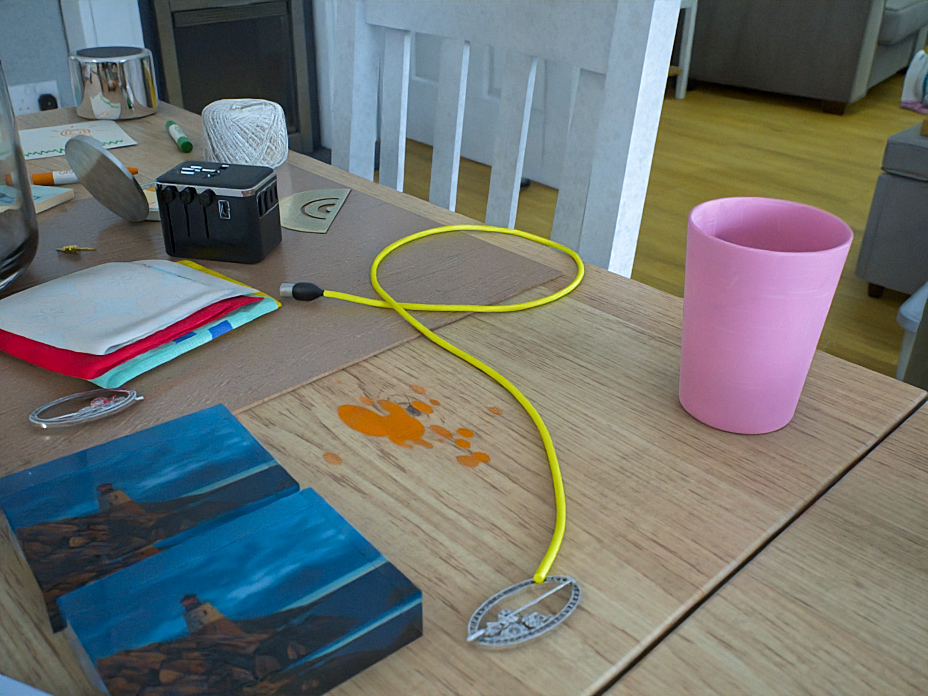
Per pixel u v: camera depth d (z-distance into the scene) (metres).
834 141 3.619
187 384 0.471
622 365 0.500
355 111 0.971
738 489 0.403
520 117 0.825
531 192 3.025
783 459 0.423
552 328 0.538
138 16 2.591
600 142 0.732
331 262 0.614
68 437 0.427
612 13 0.706
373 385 0.478
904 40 4.381
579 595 0.342
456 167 0.909
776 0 3.925
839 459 0.424
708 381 0.434
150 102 0.952
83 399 0.457
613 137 0.721
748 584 0.350
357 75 0.956
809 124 3.846
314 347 0.508
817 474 0.413
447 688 0.305
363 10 0.931
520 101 0.821
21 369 0.483
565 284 0.593
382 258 0.621
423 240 0.651
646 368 0.497
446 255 0.627
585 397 0.470
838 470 0.417
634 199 0.743
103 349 0.462
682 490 0.402
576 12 0.737
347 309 0.551
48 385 0.469
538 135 3.017
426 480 0.406
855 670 0.314
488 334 0.530
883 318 2.224
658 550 0.367
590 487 0.403
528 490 0.400
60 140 0.871
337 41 0.959
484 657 0.317
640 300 0.573
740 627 0.330
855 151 3.498
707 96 4.276
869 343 2.108
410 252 0.631
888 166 2.157
